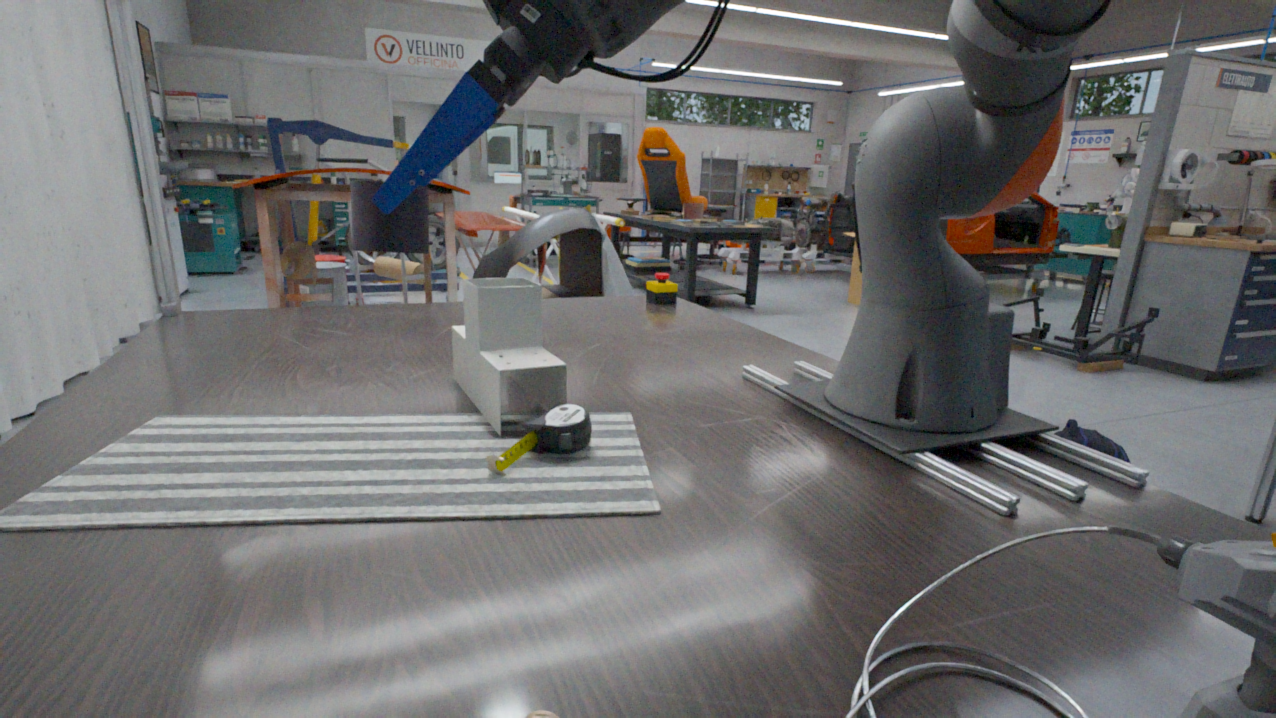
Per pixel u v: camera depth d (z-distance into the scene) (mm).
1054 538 695
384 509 695
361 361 1235
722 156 14923
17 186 962
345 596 560
